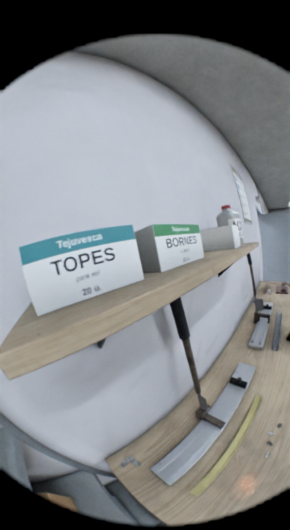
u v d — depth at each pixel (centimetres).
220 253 30.2
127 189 30.9
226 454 20.4
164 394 43.4
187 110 52.4
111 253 14.7
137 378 35.0
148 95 30.4
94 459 20.8
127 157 29.7
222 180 75.5
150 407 38.8
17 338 6.1
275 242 235.6
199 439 29.2
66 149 18.9
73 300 12.5
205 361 63.0
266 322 82.6
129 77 20.7
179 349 47.2
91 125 20.7
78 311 10.0
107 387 28.6
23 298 17.7
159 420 42.5
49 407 17.8
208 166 62.3
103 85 16.5
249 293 120.5
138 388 35.2
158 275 18.2
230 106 53.0
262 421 27.3
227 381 54.7
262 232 254.6
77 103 15.1
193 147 52.6
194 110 59.8
